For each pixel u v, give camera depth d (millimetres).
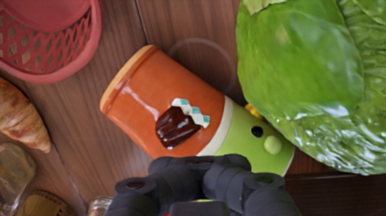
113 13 347
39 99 446
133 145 444
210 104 314
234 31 325
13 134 445
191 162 196
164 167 200
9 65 359
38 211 542
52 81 350
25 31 374
